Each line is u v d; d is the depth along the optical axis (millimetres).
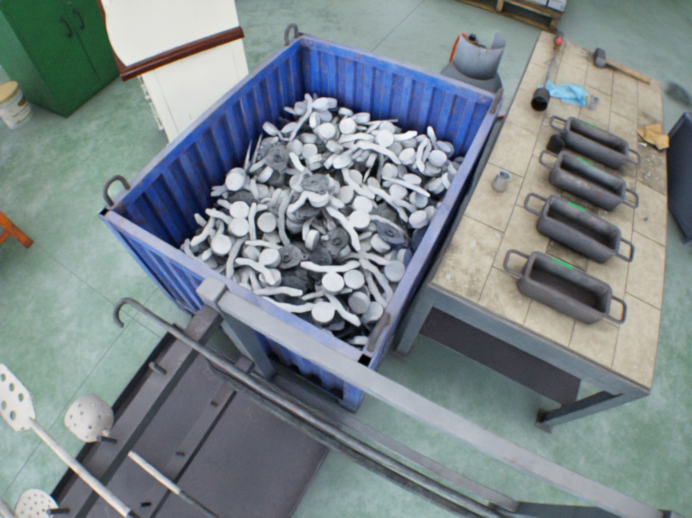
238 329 791
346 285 1087
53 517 502
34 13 1617
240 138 1367
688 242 1623
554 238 971
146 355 1392
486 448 537
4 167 1926
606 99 1313
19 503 754
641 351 818
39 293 1518
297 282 1116
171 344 1216
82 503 518
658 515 466
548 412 1228
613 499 485
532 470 517
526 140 1171
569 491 507
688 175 1562
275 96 1439
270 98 1389
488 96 1190
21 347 1392
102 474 543
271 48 2411
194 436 870
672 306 1469
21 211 1753
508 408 1289
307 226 1171
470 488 1001
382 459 555
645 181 1097
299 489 1005
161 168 1062
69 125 2080
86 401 856
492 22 2650
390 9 2704
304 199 1168
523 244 972
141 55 1037
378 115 1521
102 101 2182
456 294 909
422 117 1399
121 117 2090
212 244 1128
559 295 827
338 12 2671
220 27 1101
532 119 1227
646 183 1092
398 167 1366
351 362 608
